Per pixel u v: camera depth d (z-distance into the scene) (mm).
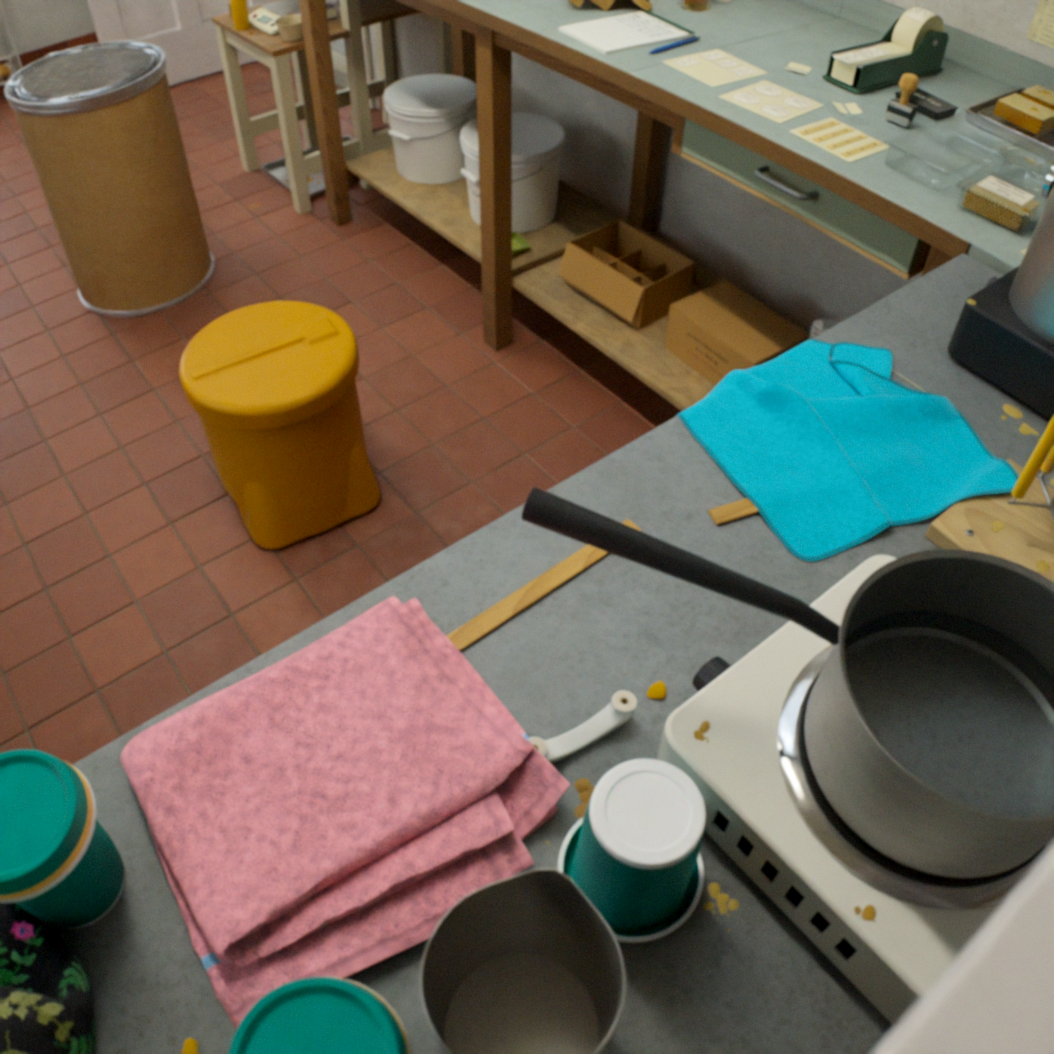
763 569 762
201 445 2152
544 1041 516
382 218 2853
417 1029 523
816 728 538
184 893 542
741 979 543
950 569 557
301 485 1833
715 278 2285
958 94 1472
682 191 2363
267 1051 415
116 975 537
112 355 2388
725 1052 514
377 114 3391
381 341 2420
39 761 514
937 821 460
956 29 1544
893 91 1463
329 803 587
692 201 2353
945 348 972
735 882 585
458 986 536
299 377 1704
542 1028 521
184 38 3527
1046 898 188
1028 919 185
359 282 2608
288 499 1851
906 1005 488
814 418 858
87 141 2105
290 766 604
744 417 885
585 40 1556
